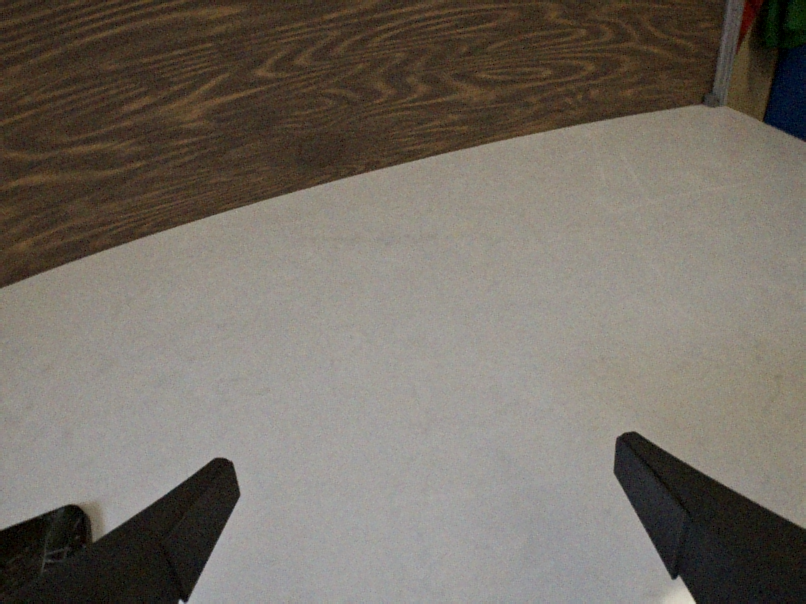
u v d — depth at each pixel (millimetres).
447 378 288
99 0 321
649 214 410
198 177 444
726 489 66
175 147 419
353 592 196
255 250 414
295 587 199
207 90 402
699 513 62
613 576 188
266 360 311
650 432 243
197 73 390
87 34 332
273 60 411
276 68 416
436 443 254
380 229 422
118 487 242
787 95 1444
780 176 462
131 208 433
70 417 283
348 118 471
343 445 257
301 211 459
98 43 340
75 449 263
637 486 82
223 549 214
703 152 512
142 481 245
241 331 335
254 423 273
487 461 242
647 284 337
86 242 431
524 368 288
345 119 470
